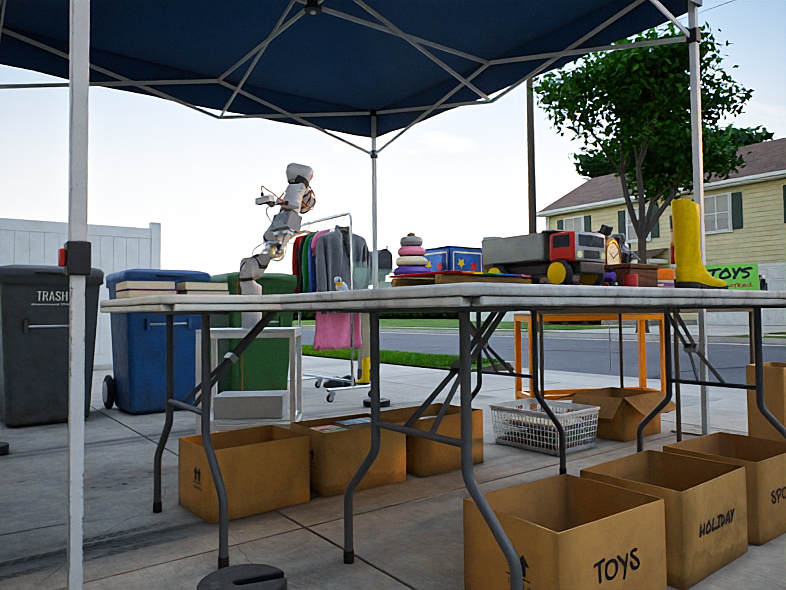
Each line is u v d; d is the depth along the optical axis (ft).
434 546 5.862
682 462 6.124
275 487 7.041
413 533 6.213
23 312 12.252
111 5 10.477
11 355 12.163
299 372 9.690
